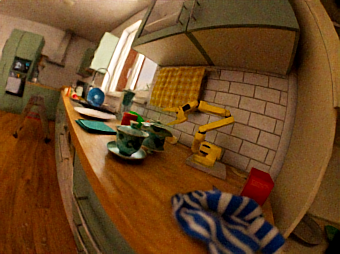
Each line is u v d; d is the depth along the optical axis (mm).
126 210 145
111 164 268
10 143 1093
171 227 129
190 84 730
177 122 542
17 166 856
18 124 1313
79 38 3073
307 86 191
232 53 475
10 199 465
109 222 184
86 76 3038
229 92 597
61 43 2608
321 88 99
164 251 87
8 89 1705
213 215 143
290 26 137
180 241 104
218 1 338
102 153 308
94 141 369
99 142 376
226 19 318
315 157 100
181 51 670
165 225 132
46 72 2757
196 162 411
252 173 224
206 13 386
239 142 520
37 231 403
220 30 366
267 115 430
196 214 145
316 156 97
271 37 238
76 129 412
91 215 250
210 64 689
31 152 1247
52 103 2701
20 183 698
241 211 134
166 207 173
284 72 345
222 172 361
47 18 1889
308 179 100
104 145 367
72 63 3218
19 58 1911
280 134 366
